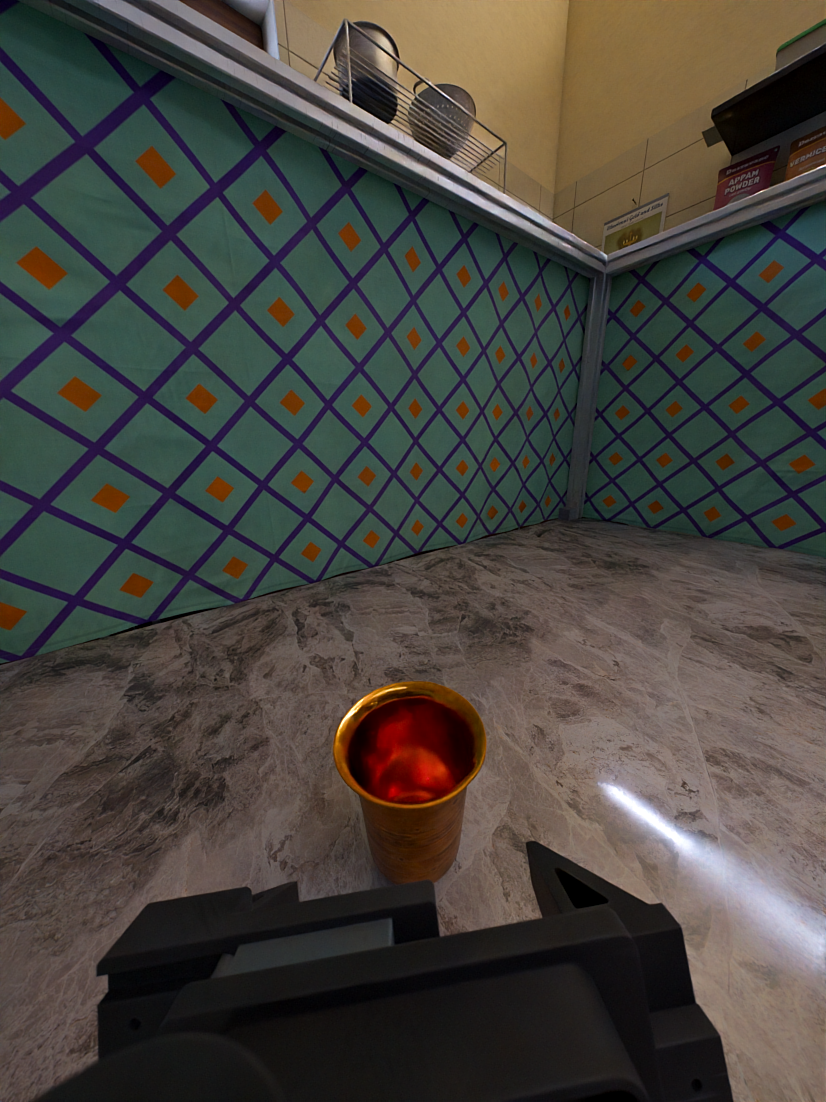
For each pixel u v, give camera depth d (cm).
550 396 94.6
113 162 38.9
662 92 133.5
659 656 41.0
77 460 42.5
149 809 25.0
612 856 21.6
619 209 150.9
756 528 79.9
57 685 38.2
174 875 21.1
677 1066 9.0
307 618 51.5
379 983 7.5
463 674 38.6
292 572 62.2
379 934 8.8
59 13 33.5
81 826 24.0
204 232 44.5
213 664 41.2
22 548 41.0
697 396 83.4
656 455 92.6
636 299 89.2
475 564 72.1
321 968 7.9
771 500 76.9
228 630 48.7
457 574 67.0
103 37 35.5
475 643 44.4
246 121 44.8
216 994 7.7
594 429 104.2
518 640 44.8
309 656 42.4
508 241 74.8
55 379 39.9
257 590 59.1
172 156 41.2
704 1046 9.1
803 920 18.6
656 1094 7.5
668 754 28.4
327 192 52.2
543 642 44.3
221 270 46.5
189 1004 7.5
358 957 8.1
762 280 71.6
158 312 43.8
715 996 16.2
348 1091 6.2
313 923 9.1
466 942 8.1
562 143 163.4
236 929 9.2
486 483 88.5
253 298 49.7
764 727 30.8
